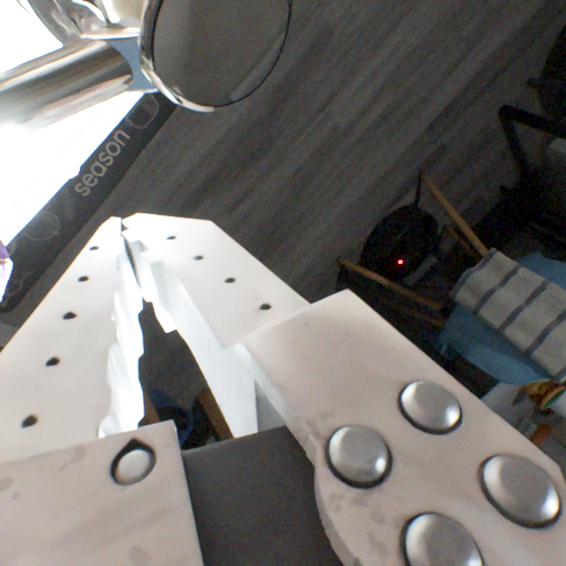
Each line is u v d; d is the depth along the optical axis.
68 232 1.185
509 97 1.818
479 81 1.679
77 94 0.053
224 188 1.359
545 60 1.803
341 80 1.364
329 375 0.054
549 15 1.675
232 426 0.083
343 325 0.059
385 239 1.797
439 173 1.866
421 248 1.952
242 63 0.058
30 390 0.066
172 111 1.145
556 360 1.253
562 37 1.778
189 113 1.179
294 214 1.571
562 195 2.237
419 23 1.400
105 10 0.064
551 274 1.417
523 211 2.380
